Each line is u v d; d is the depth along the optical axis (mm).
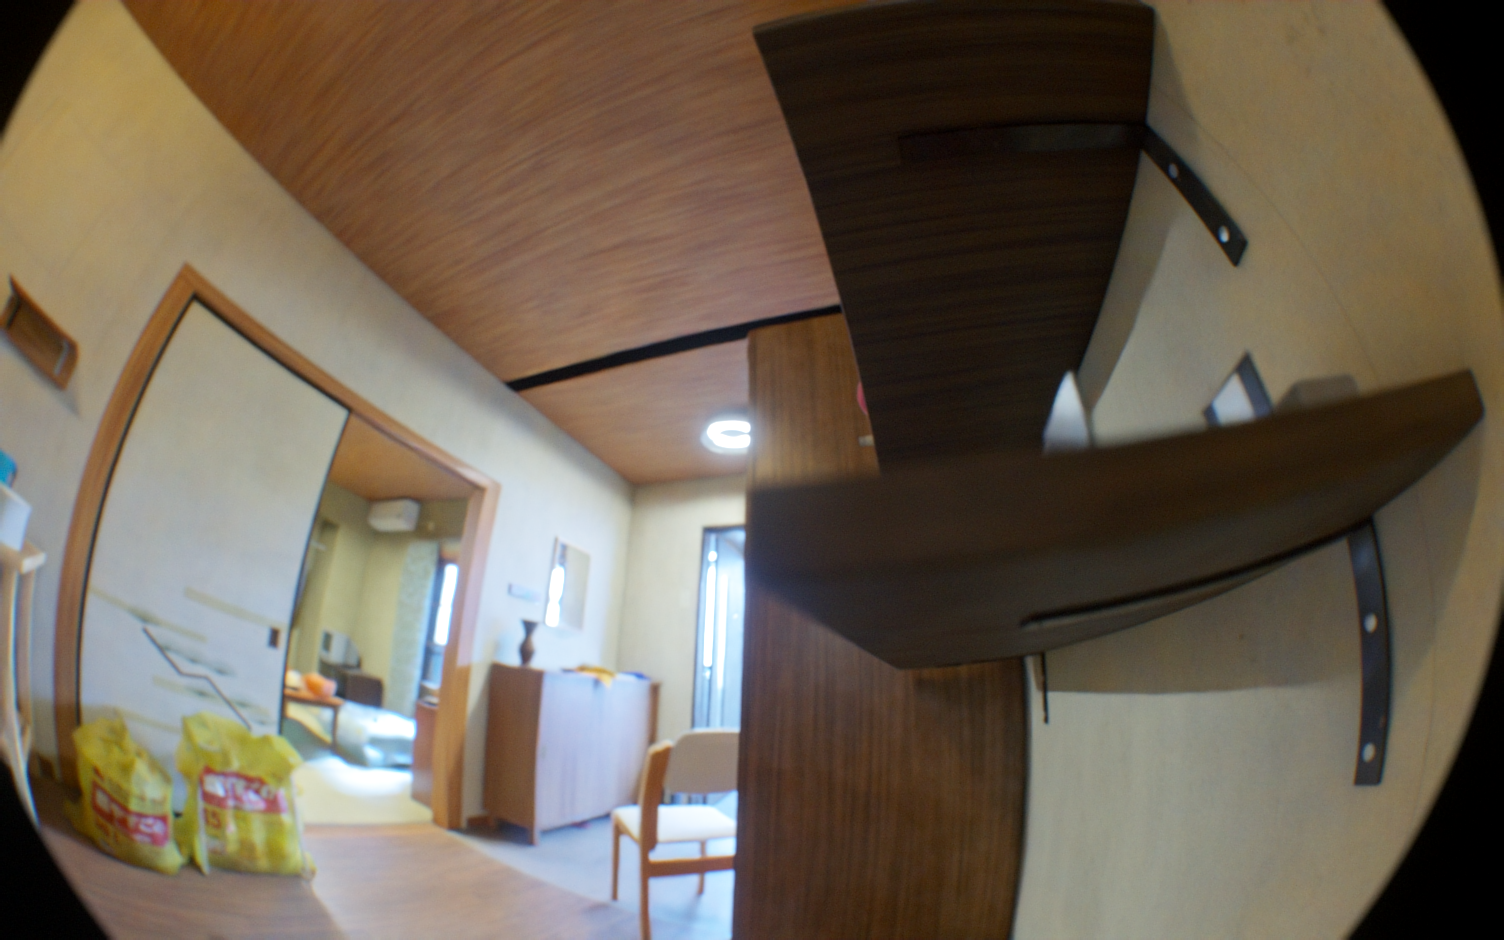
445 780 1743
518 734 1999
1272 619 131
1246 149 104
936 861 598
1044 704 562
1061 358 402
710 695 3132
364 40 862
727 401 2773
